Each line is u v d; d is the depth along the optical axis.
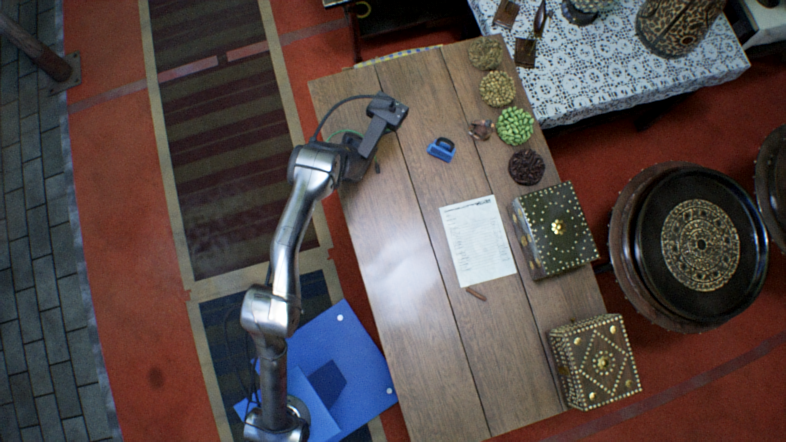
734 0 1.316
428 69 1.125
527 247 0.995
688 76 1.278
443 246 1.043
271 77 1.929
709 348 1.729
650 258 1.148
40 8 2.006
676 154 1.886
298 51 1.955
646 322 1.749
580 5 1.222
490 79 1.089
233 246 1.790
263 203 1.824
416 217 1.055
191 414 1.665
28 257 1.769
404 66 1.126
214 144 1.870
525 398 0.980
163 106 1.901
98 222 1.803
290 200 0.693
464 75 1.123
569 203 0.962
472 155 1.084
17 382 1.666
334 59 1.948
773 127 1.922
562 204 0.962
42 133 1.876
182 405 1.671
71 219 1.802
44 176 1.838
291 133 1.881
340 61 1.947
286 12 1.993
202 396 1.679
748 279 1.139
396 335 1.004
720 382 1.701
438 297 1.021
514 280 1.029
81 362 1.691
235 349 1.715
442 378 0.987
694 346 1.730
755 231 1.163
